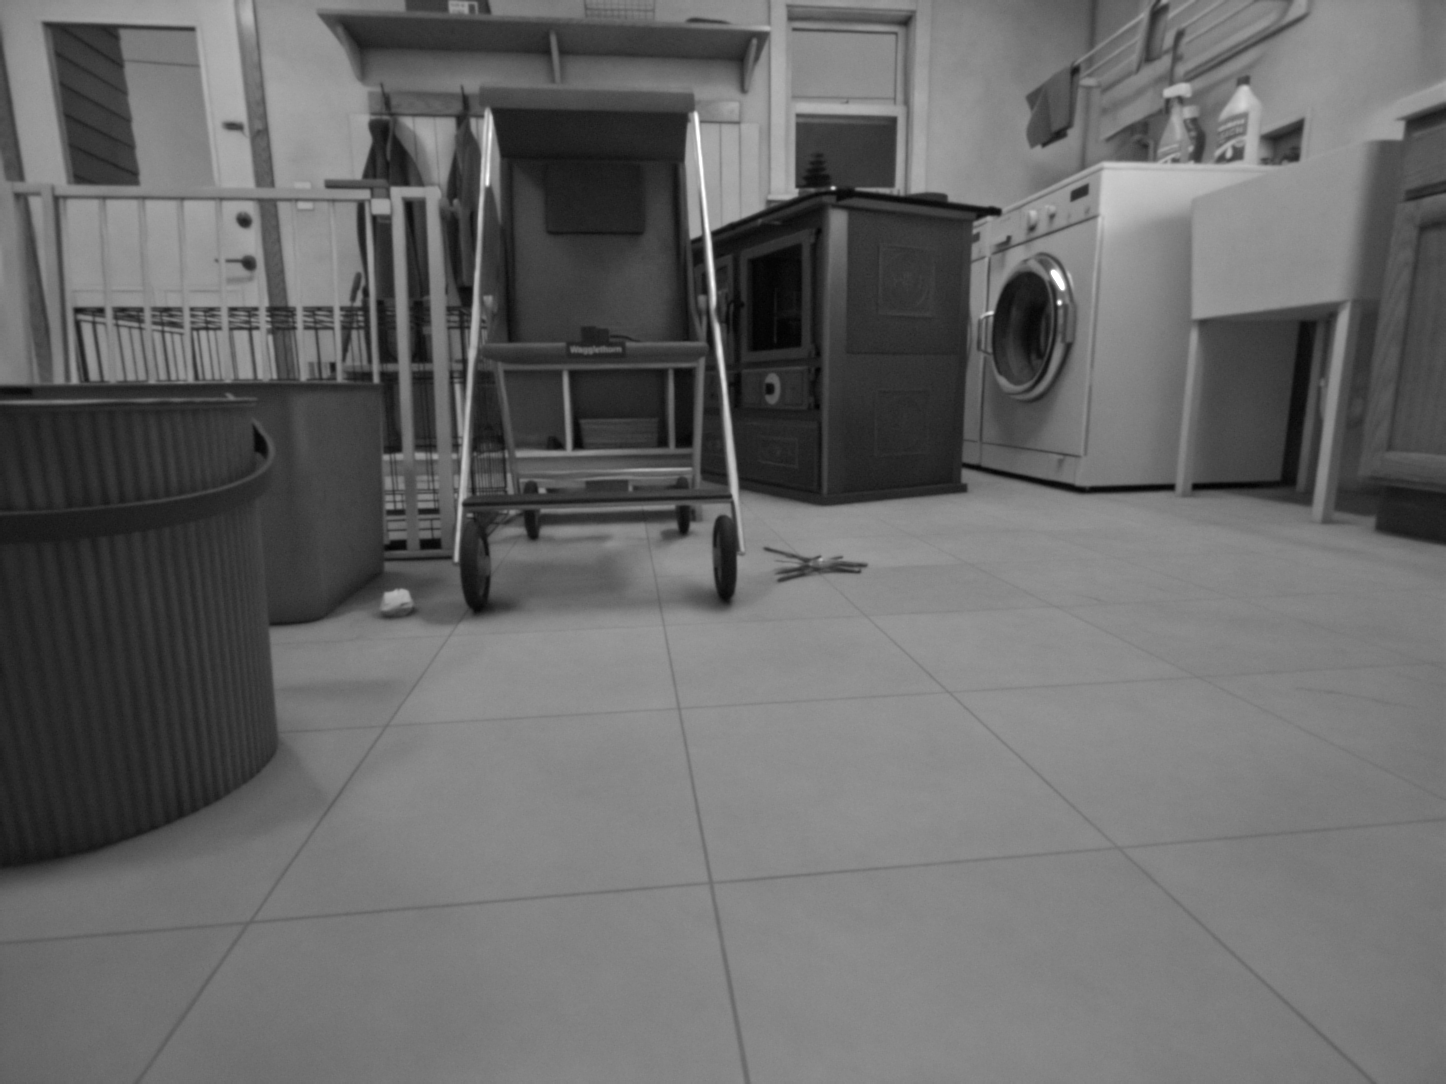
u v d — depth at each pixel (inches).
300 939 19.31
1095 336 92.61
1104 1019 16.54
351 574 51.68
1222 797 25.33
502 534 74.24
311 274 135.77
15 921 20.11
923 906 20.22
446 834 23.83
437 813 25.03
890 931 19.31
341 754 29.23
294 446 43.73
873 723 31.29
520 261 61.72
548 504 48.06
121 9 125.41
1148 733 30.05
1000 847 22.76
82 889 21.39
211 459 24.93
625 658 39.31
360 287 137.08
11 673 21.48
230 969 18.33
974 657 38.76
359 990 17.63
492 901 20.66
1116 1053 15.69
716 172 140.20
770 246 93.50
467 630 44.31
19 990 17.76
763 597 50.48
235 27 127.72
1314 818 24.04
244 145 131.00
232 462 25.91
